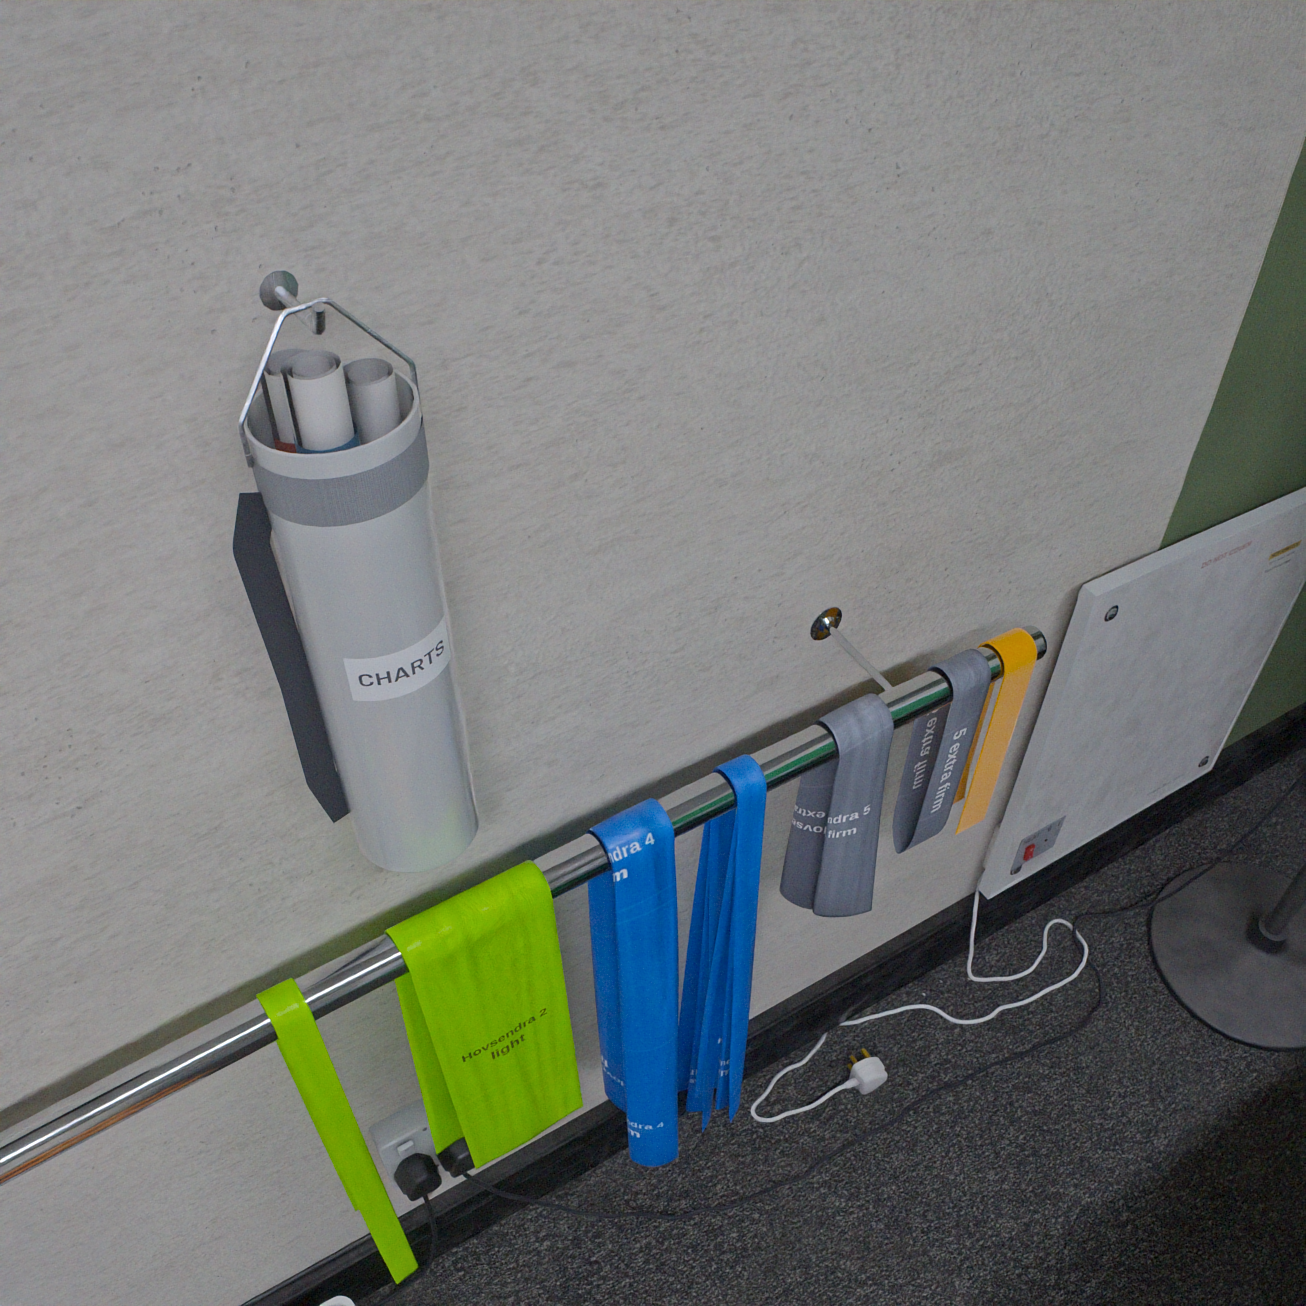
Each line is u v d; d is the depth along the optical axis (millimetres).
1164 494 1441
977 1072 1991
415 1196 1539
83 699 844
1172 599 1549
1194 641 1681
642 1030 1329
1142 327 1177
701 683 1230
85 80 554
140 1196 1332
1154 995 2077
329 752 945
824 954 1871
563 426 903
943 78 830
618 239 804
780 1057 1995
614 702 1178
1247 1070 2000
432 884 1228
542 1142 1782
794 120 798
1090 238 1040
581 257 800
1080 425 1247
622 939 1185
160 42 559
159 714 893
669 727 1254
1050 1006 2065
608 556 1031
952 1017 2053
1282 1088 1982
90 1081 1147
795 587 1198
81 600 786
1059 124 918
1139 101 940
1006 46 833
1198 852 2245
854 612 1281
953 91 843
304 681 879
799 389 1002
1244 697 1945
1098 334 1149
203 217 644
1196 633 1665
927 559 1280
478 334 804
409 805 966
